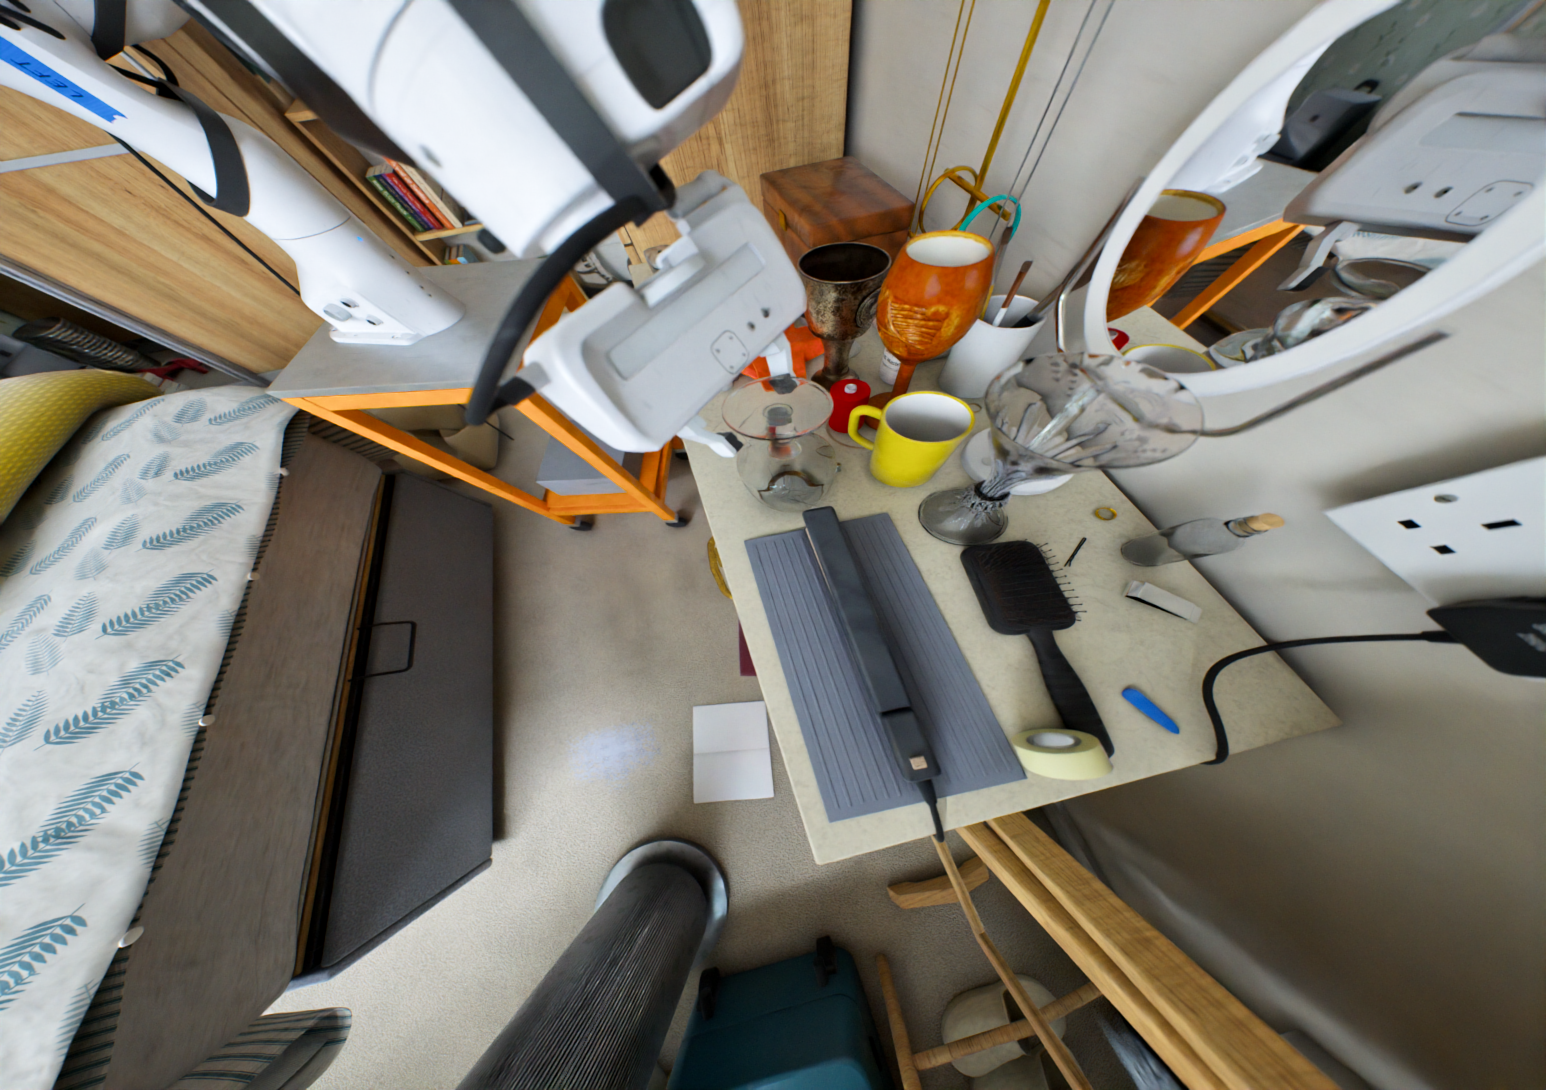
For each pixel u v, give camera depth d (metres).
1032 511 0.353
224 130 0.354
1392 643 0.237
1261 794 0.356
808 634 0.310
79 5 0.286
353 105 0.133
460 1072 0.703
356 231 0.452
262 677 0.593
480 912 0.806
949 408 0.313
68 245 1.058
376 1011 0.746
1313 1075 0.167
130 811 0.411
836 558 0.282
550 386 0.163
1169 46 0.229
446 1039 0.723
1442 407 0.189
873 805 0.255
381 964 0.778
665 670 1.013
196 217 1.062
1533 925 0.226
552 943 0.777
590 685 1.006
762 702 0.959
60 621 0.472
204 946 0.458
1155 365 0.222
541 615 1.104
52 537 0.550
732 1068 0.567
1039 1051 0.661
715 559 0.444
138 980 0.413
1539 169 0.109
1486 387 0.176
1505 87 0.110
